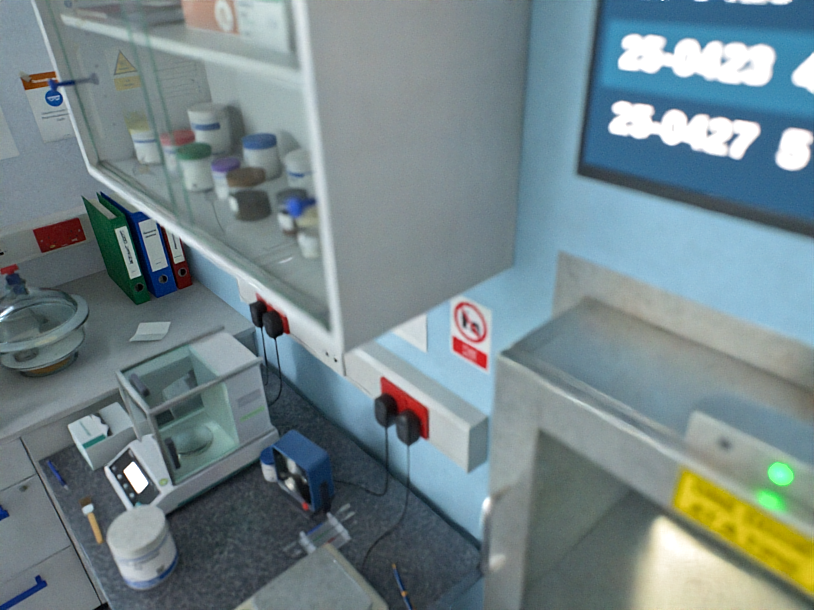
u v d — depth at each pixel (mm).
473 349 1135
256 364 1462
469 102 770
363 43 635
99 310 2082
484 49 752
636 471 669
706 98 598
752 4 541
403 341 1315
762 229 669
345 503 1466
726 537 611
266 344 1953
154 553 1267
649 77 632
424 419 1243
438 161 773
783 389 697
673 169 648
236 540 1392
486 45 752
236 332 1931
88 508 1484
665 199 669
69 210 2164
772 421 599
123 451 1559
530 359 769
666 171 655
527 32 791
